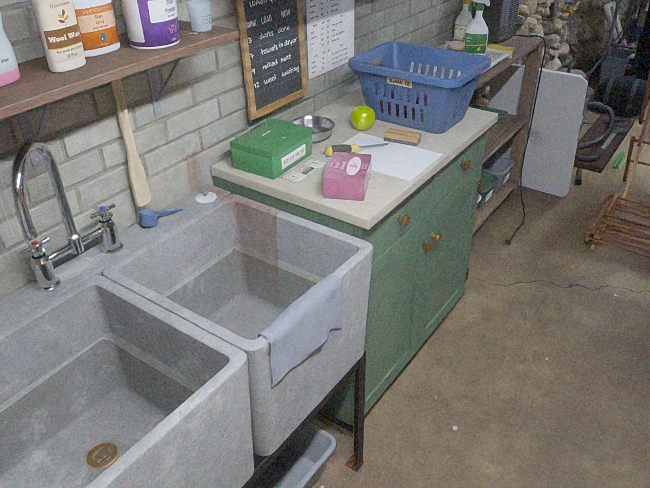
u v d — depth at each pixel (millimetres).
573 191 3435
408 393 2183
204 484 1162
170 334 1250
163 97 1531
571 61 4793
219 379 1096
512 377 2239
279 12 1758
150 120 1519
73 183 1390
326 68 2083
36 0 1049
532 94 3001
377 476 1894
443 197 1955
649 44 2894
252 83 1739
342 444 2000
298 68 1904
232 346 1169
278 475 1898
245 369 1144
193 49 1277
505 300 2620
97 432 1402
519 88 3090
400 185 1629
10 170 1249
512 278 2752
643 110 3187
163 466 1024
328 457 1957
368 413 2108
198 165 1716
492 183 3002
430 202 1873
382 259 1703
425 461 1938
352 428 1867
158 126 1547
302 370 1353
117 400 1483
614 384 2198
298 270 1635
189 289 1629
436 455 1956
